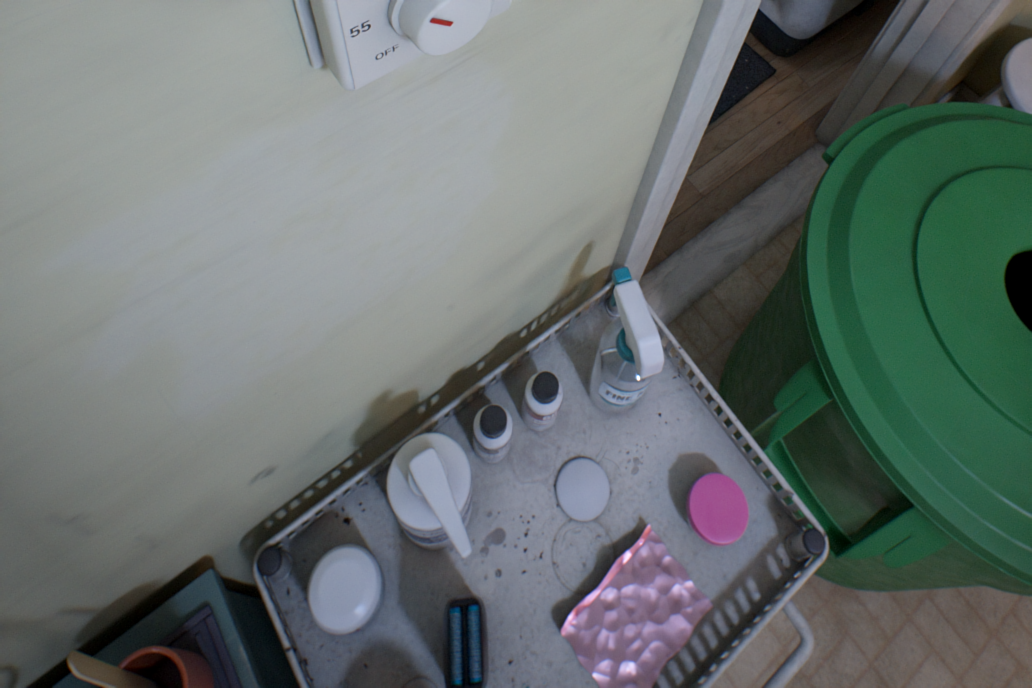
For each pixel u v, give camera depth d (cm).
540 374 76.2
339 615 67.3
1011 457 85.8
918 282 96.4
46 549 49.2
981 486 84.1
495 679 70.2
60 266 32.1
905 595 139.1
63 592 55.6
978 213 102.3
